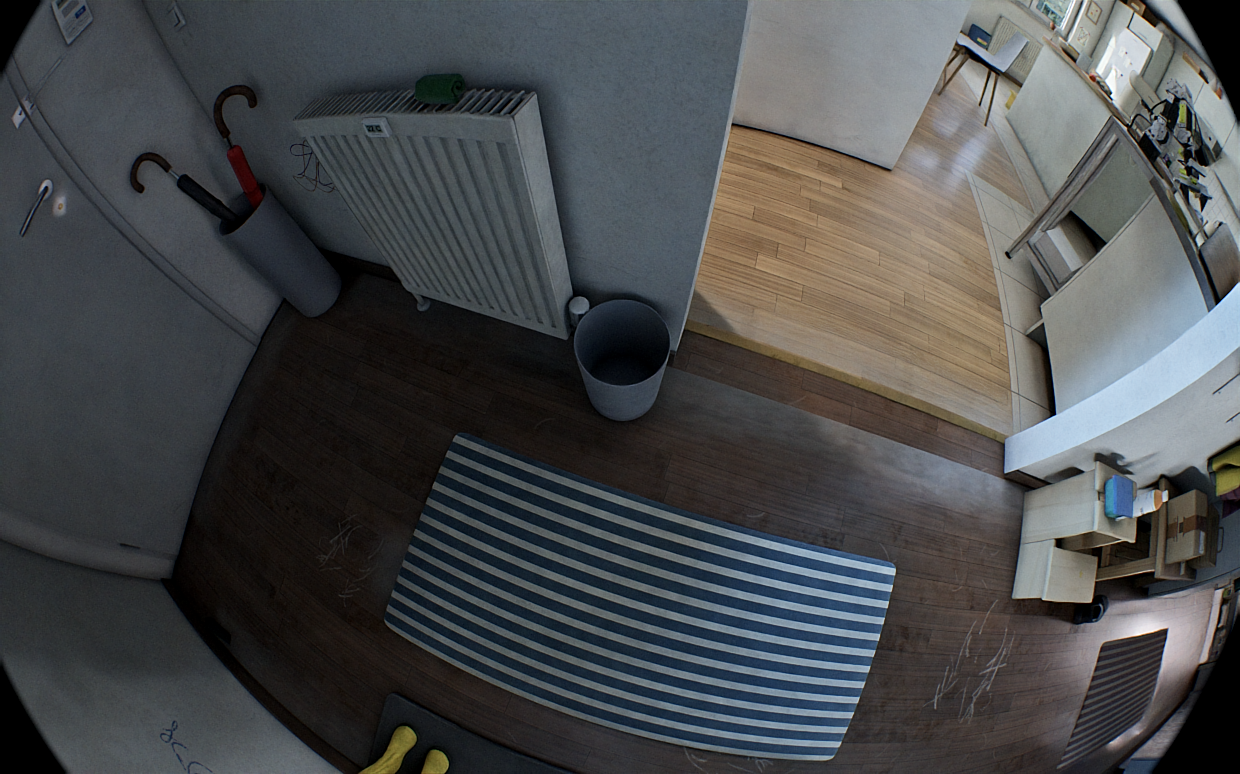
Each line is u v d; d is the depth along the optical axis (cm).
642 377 109.6
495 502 97.4
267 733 55.4
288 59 49.4
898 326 113.8
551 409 107.3
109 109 32.6
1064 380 84.1
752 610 84.6
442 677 79.6
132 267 59.7
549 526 94.9
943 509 90.1
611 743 72.7
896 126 124.6
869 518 91.7
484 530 94.7
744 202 134.9
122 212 51.6
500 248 73.7
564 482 99.1
